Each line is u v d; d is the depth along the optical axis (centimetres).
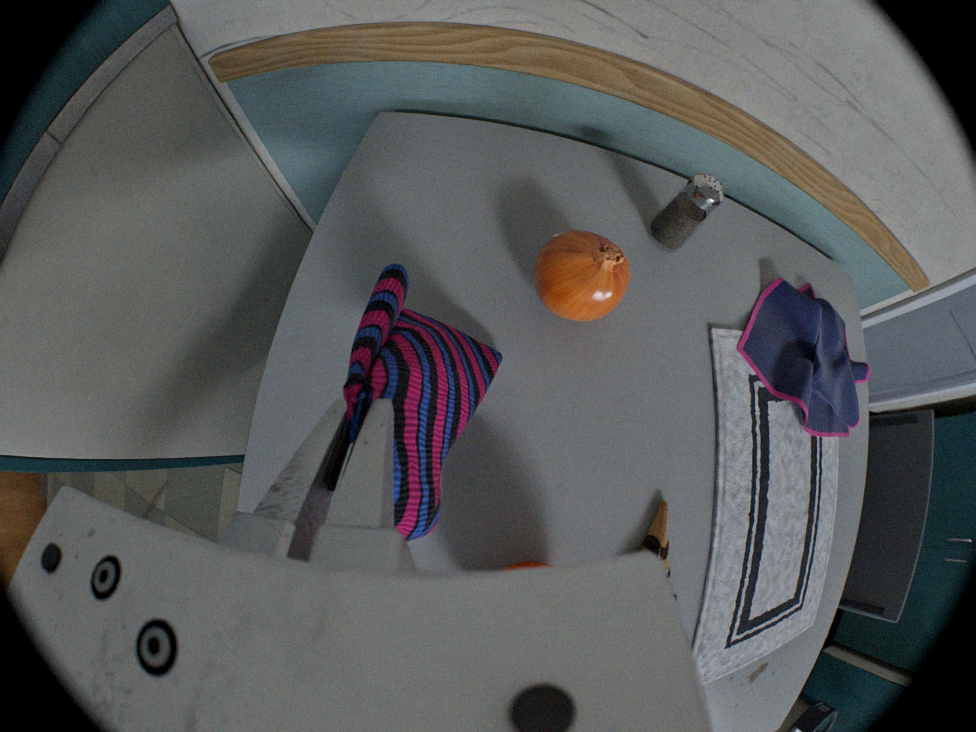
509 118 33.2
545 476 23.6
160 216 28.2
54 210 12.0
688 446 24.6
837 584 21.6
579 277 20.5
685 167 32.9
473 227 27.5
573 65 23.5
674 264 28.2
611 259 19.5
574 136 33.8
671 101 24.0
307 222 65.8
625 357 25.9
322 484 7.5
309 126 36.6
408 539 12.5
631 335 26.3
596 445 24.3
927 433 23.0
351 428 9.0
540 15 20.0
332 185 50.7
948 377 40.6
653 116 27.6
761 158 25.4
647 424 24.8
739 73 18.5
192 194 32.5
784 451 24.5
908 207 17.4
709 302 27.6
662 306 27.1
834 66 11.1
